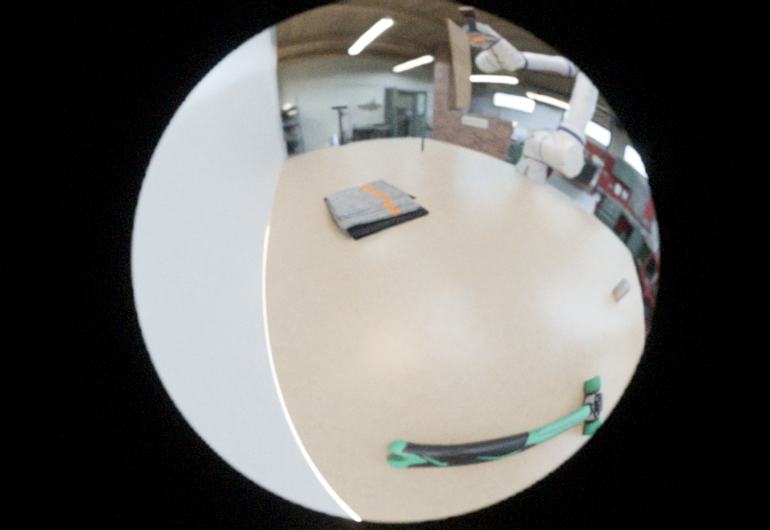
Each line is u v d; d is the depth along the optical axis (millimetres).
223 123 104
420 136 4634
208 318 68
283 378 120
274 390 104
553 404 83
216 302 85
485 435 83
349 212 276
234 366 73
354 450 79
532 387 106
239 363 81
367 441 87
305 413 99
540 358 127
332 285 206
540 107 2505
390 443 87
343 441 85
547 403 87
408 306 187
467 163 679
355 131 3943
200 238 80
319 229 291
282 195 428
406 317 178
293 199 396
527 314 170
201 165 76
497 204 377
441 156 745
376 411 109
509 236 282
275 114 678
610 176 1584
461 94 219
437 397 118
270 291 194
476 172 576
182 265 53
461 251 250
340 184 447
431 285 207
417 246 257
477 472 53
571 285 194
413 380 130
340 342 156
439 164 615
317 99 2812
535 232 299
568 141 331
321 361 139
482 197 399
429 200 368
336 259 238
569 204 492
